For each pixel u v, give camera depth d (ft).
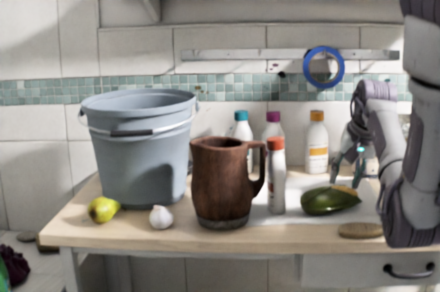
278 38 4.852
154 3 4.655
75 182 5.442
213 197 3.676
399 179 2.464
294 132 5.066
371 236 3.542
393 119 3.103
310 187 4.530
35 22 5.042
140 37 4.980
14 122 5.342
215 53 4.932
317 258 3.691
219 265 5.515
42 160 5.418
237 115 4.801
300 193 4.407
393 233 2.506
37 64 5.154
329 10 4.765
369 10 4.723
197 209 3.795
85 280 5.079
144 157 4.012
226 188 3.669
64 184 5.462
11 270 4.506
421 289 5.362
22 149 5.411
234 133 4.861
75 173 5.415
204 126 5.143
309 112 5.001
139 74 5.075
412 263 3.630
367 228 3.589
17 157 5.442
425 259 3.612
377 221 3.799
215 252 3.650
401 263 3.638
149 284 5.666
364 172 3.754
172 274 5.603
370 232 3.538
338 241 3.543
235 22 4.886
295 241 3.576
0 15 5.058
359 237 3.538
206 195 3.693
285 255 3.727
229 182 3.670
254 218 3.955
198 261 5.527
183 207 4.210
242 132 4.831
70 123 5.277
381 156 2.981
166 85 5.076
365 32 4.749
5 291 3.990
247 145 3.785
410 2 2.034
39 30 5.059
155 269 5.608
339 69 4.715
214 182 3.665
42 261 5.002
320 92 4.943
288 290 5.512
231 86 5.015
